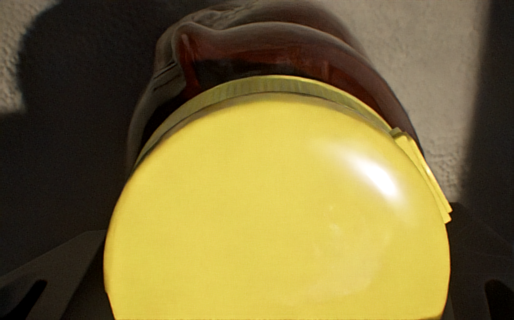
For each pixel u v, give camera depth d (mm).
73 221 256
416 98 249
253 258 104
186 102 120
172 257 104
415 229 103
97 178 253
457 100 250
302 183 102
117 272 105
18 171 252
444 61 247
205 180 102
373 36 245
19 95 248
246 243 103
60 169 252
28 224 256
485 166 254
